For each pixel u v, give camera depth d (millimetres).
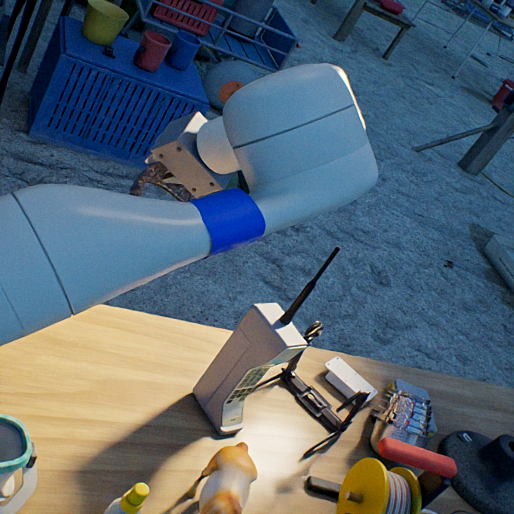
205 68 4413
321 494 1012
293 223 501
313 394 1151
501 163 5855
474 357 3091
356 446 1126
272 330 932
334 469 1063
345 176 492
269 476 994
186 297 2491
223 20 4168
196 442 982
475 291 3636
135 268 455
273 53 4176
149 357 1071
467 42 10309
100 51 2809
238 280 2724
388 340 2878
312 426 1116
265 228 486
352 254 3333
